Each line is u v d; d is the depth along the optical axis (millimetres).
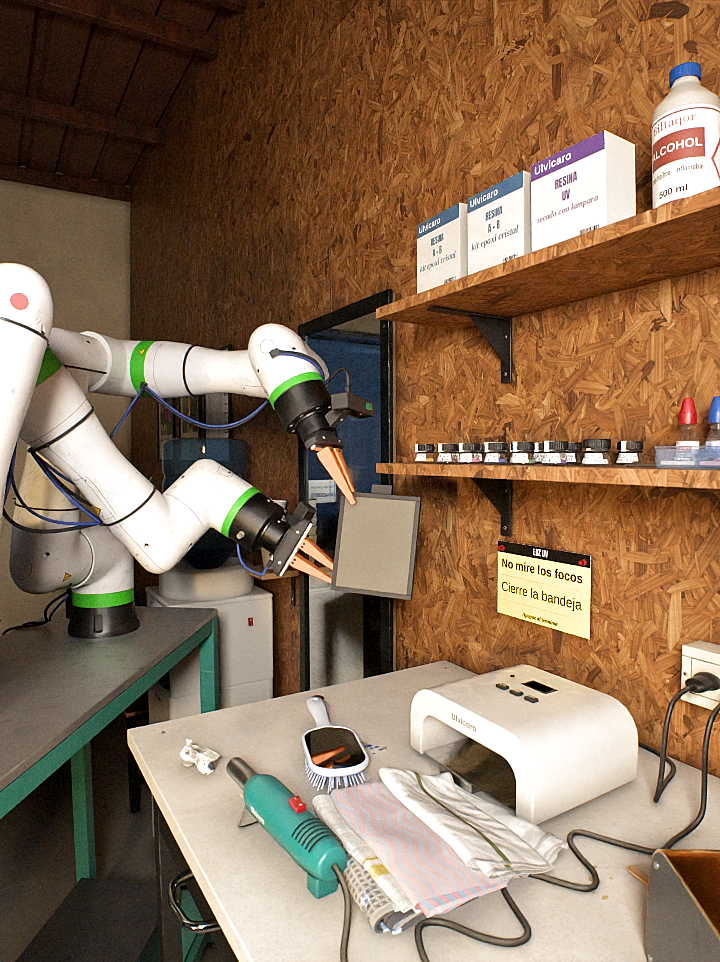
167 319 3078
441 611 1259
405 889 531
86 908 1401
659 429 842
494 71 1095
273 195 1940
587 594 944
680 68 679
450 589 1234
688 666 768
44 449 937
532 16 1014
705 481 588
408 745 876
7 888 1802
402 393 1363
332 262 1622
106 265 3781
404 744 879
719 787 746
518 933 519
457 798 720
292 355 1079
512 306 988
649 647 860
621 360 891
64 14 2128
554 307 995
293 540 1103
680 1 792
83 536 1274
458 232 987
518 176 876
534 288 878
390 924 517
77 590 1343
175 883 698
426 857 567
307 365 1090
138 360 1291
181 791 752
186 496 1083
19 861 1931
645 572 864
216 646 1584
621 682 899
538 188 843
